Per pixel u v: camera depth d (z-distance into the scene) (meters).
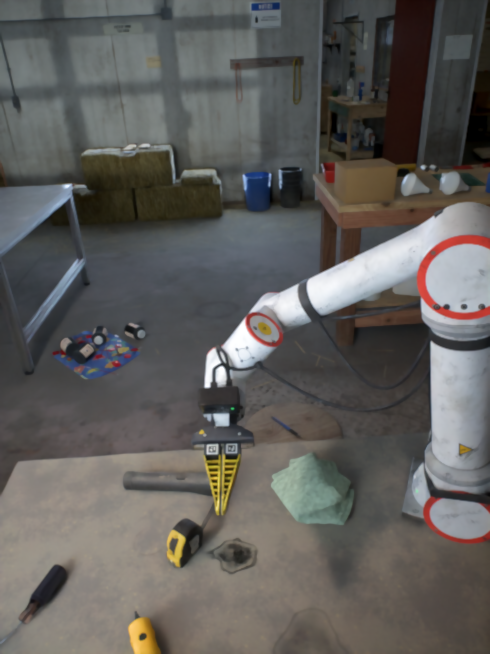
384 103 6.801
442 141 5.538
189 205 5.256
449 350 0.699
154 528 1.018
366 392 2.529
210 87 5.142
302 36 4.966
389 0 6.689
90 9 4.757
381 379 2.622
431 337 0.723
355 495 1.071
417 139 5.623
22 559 0.967
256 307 0.970
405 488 1.082
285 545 0.970
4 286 2.533
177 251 4.463
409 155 5.832
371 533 0.986
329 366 2.749
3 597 0.900
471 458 0.769
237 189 5.668
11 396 2.628
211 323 3.245
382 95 7.224
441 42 5.061
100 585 0.913
